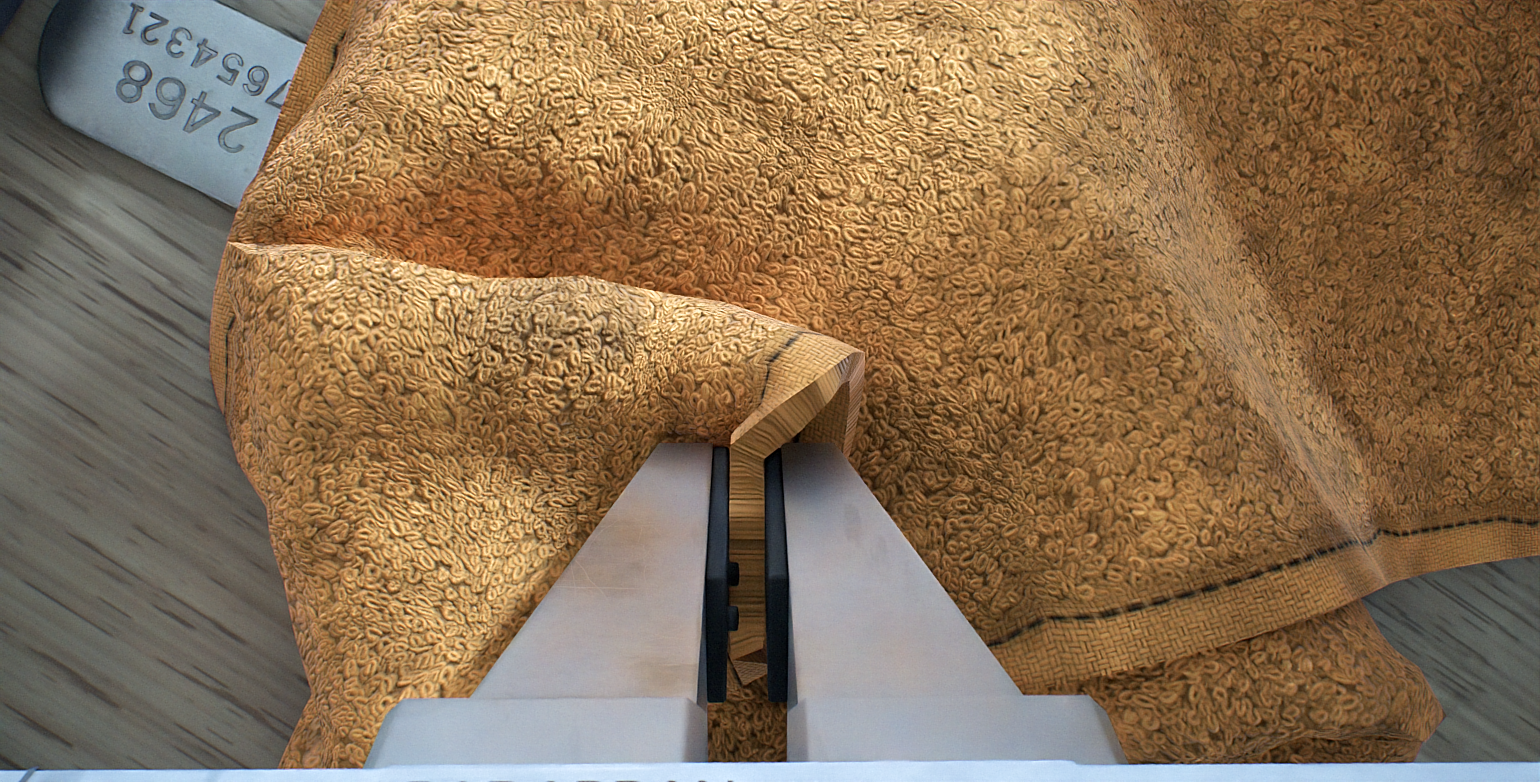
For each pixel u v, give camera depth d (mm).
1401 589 219
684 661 113
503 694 108
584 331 155
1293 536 159
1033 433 159
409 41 164
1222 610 152
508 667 112
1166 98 187
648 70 165
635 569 129
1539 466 215
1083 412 158
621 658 114
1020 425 160
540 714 101
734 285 167
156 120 204
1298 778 85
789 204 165
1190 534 155
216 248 207
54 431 207
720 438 160
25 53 205
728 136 165
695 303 161
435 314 151
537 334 153
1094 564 156
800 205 165
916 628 119
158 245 207
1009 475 160
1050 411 159
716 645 133
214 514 209
